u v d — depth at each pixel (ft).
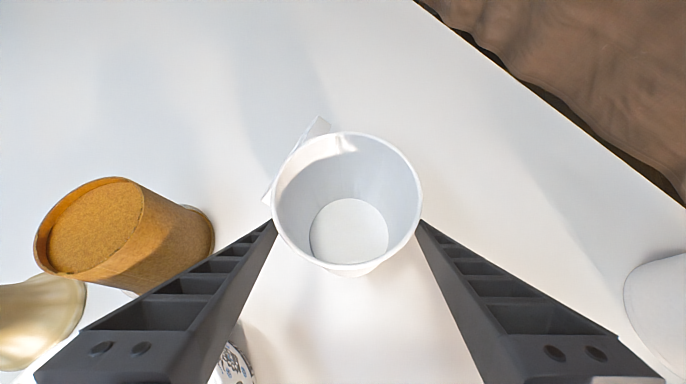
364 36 1.351
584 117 1.026
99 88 1.232
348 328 0.717
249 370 0.653
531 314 0.291
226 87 1.203
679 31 0.722
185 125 1.099
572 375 0.207
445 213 0.867
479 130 1.029
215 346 0.285
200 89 1.203
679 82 0.753
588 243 0.803
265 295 0.766
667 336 0.613
